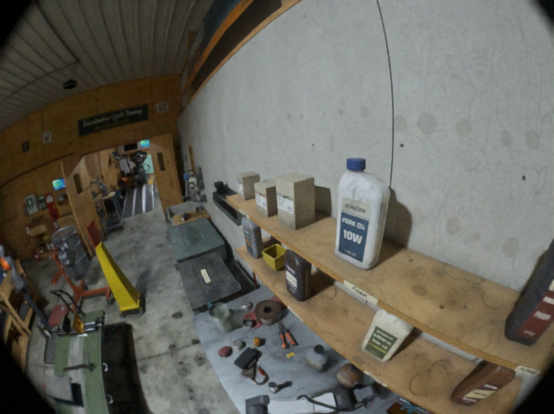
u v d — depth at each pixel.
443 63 0.249
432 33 0.234
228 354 0.748
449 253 0.336
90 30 0.882
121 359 0.931
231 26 1.248
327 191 0.641
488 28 0.121
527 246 0.161
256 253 0.900
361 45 0.387
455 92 0.254
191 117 2.296
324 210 0.675
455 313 0.210
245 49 0.839
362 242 0.367
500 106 0.180
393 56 0.335
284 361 0.718
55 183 2.325
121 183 6.524
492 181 0.233
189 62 1.991
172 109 3.911
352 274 0.374
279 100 0.728
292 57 0.600
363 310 0.566
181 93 3.815
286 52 0.615
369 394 0.311
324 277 0.761
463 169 0.286
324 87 0.534
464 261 0.302
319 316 0.571
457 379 0.196
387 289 0.316
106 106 2.889
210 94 1.441
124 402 0.513
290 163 0.772
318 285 0.718
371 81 0.407
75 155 2.650
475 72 0.199
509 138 0.182
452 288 0.266
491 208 0.242
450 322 0.198
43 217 2.133
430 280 0.307
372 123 0.445
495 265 0.231
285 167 0.807
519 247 0.180
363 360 0.383
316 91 0.564
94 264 2.434
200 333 0.861
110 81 2.649
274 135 0.816
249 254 0.951
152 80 3.395
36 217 1.985
